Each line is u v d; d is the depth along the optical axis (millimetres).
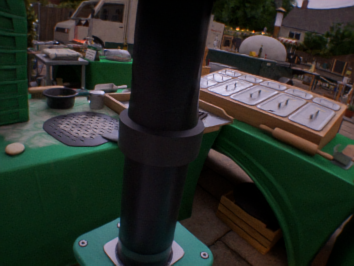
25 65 797
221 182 2016
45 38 8994
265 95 1428
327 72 8643
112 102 1158
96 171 823
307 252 1052
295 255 1105
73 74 4141
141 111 75
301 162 996
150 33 66
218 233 1468
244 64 4859
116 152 842
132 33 7833
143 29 65
